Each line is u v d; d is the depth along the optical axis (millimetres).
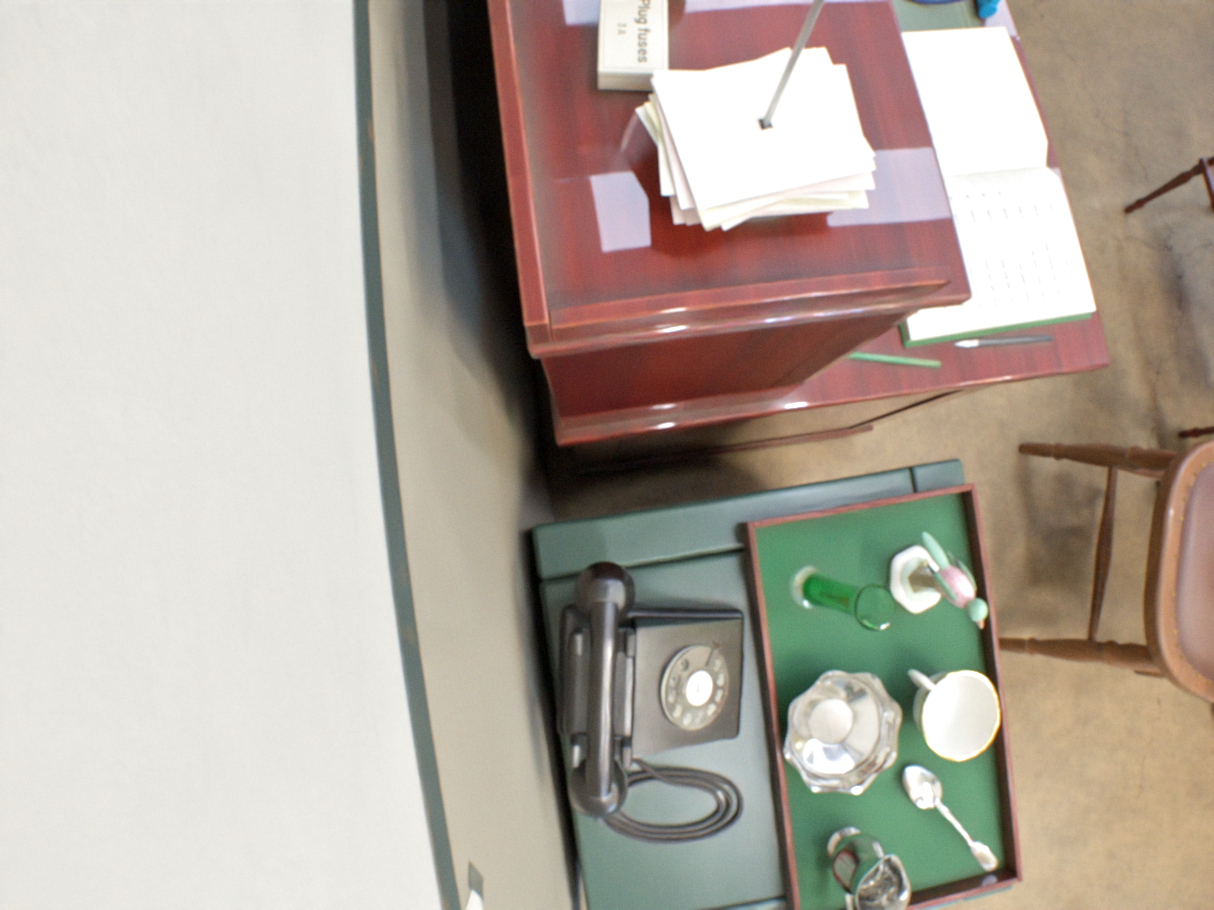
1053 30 1565
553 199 333
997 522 1420
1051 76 1549
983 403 1450
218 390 139
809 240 331
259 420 158
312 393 196
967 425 1444
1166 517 977
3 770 70
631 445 983
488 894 310
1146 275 1488
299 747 152
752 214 302
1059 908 1321
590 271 328
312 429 193
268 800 132
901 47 345
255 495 151
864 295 312
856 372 681
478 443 516
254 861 122
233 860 115
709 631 605
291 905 132
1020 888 1327
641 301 302
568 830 751
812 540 665
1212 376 1460
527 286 292
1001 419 1446
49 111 91
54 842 76
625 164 335
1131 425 1446
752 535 642
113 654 94
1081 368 685
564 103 339
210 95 144
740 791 644
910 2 734
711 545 671
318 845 151
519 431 886
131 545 103
